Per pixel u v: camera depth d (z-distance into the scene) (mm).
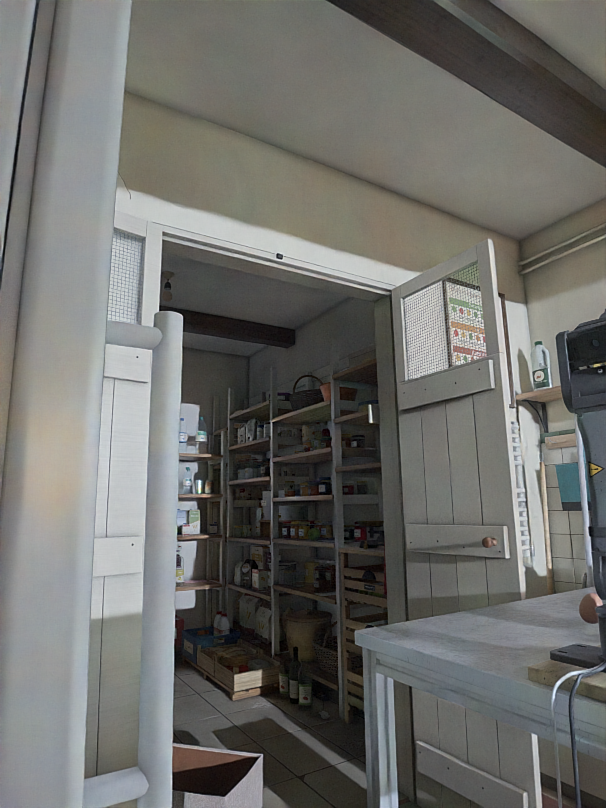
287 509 3709
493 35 1443
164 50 1607
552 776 1925
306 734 2517
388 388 2262
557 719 641
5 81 320
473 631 963
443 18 1378
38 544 286
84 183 335
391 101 1840
